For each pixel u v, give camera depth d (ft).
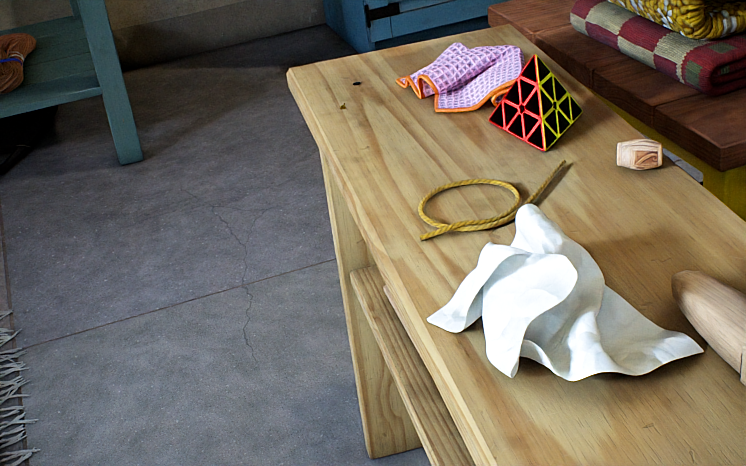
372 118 3.788
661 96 3.958
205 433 5.252
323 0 10.268
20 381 5.831
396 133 3.654
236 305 6.223
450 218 3.101
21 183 8.073
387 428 4.860
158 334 6.061
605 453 2.184
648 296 2.643
